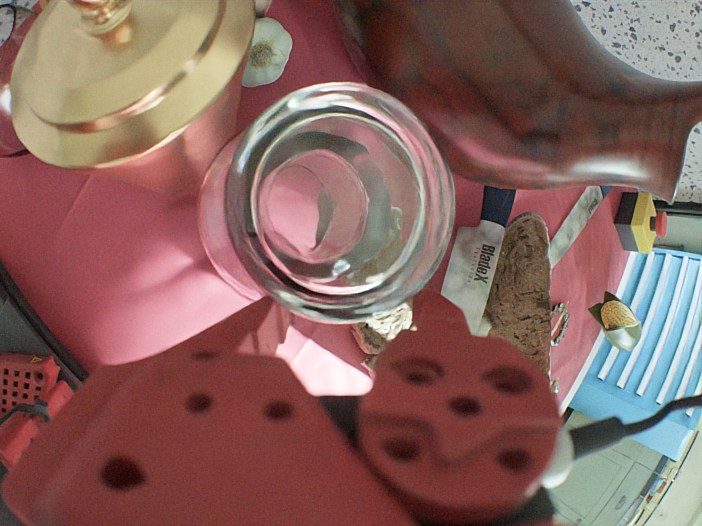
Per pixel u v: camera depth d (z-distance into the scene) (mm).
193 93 66
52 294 157
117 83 52
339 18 142
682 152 81
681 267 901
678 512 818
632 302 1055
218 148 134
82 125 53
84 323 170
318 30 199
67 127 52
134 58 52
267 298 92
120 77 52
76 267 164
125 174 84
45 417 83
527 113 116
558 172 125
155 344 192
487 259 236
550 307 240
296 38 195
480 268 236
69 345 166
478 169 153
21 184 136
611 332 351
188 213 190
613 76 98
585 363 399
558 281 331
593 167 114
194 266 196
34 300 151
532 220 229
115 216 171
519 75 111
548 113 111
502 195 242
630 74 97
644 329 940
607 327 355
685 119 72
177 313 195
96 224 167
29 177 138
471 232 243
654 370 815
